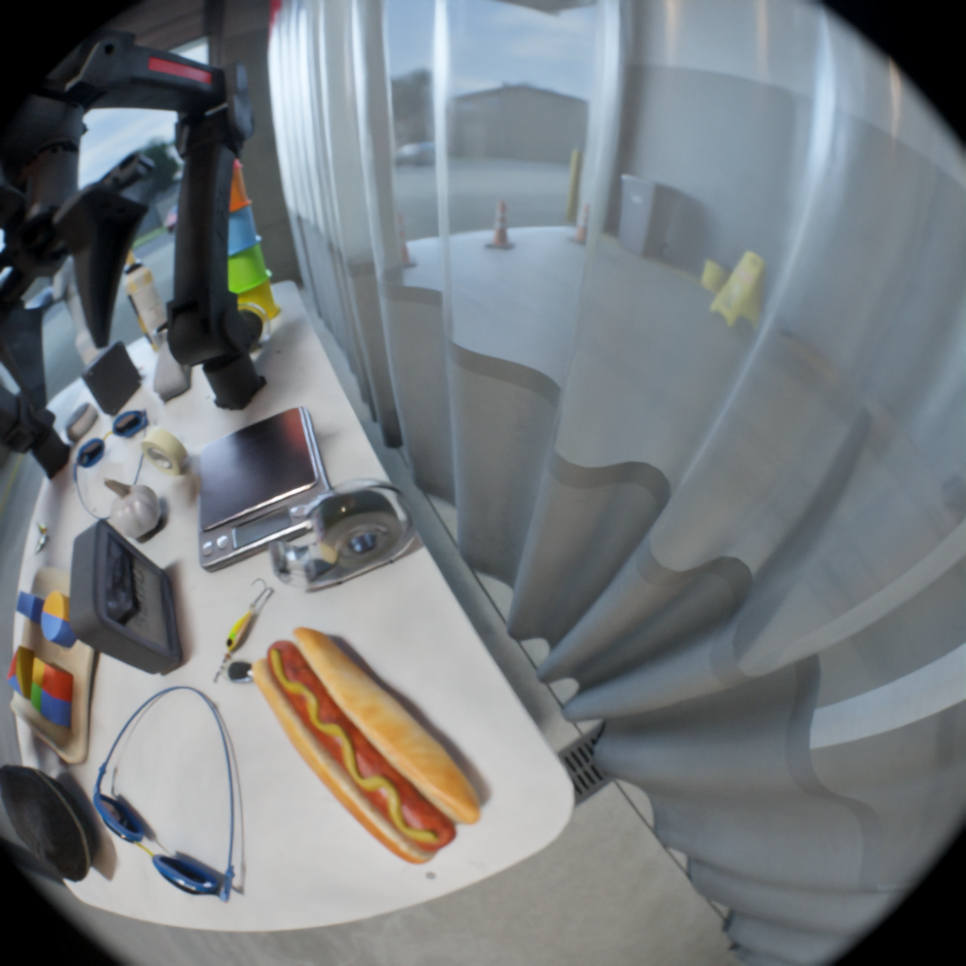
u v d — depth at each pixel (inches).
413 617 9.19
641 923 14.81
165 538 10.26
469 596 39.42
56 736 4.30
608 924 15.53
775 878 6.50
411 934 15.58
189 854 4.02
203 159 7.94
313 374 15.96
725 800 12.59
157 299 17.52
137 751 5.60
